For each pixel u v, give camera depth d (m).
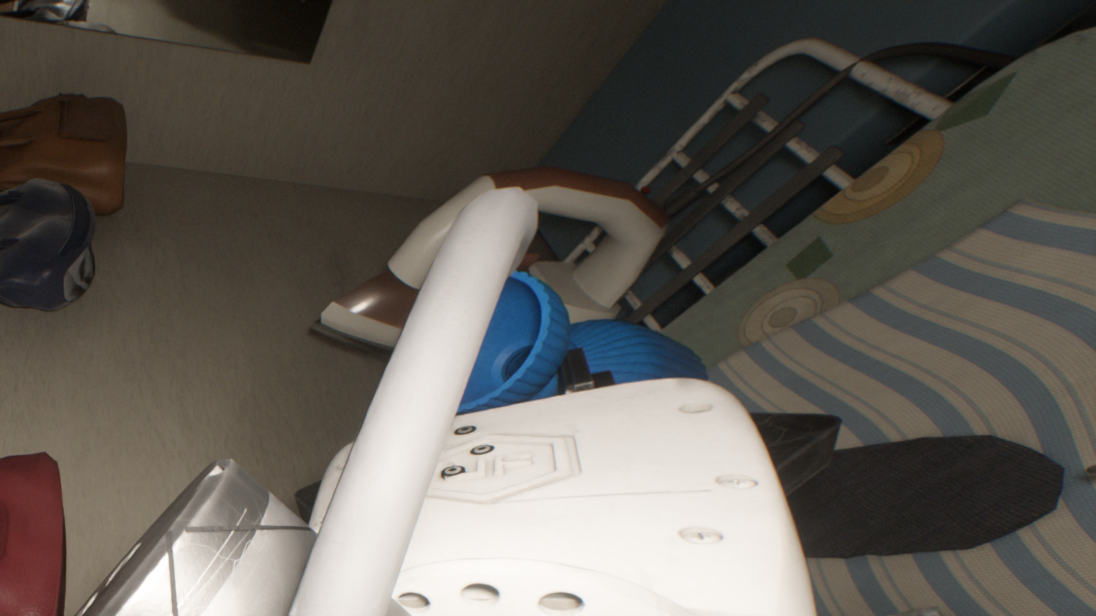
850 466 0.303
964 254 0.270
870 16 0.471
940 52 0.316
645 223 0.398
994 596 0.259
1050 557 0.245
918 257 0.286
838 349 0.312
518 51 0.764
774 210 0.357
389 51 0.760
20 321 0.656
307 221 0.860
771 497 0.095
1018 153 0.257
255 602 0.054
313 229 0.850
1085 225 0.238
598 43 0.758
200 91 0.798
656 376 0.212
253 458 0.593
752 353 0.351
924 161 0.285
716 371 0.371
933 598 0.277
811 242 0.327
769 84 0.537
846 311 0.310
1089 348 0.237
